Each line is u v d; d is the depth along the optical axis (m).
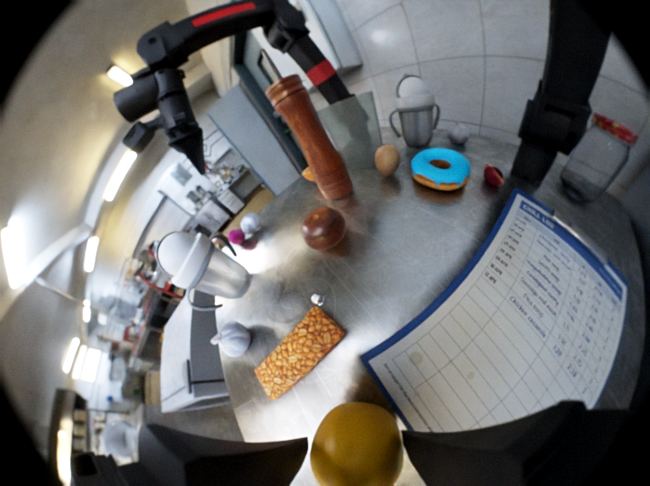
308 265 0.186
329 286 0.156
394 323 0.107
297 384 0.104
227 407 0.563
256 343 0.149
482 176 0.133
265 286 0.198
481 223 0.109
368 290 0.135
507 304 0.061
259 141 1.441
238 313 0.192
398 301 0.116
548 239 0.050
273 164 1.731
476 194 0.127
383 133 0.353
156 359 0.921
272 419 0.083
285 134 1.444
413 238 0.142
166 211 2.462
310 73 0.185
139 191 1.717
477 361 0.054
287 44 0.115
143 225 2.021
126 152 0.761
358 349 0.107
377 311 0.120
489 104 0.134
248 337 0.145
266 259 0.233
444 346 0.074
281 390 0.093
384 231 0.164
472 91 0.143
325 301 0.147
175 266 0.112
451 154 0.141
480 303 0.075
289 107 0.121
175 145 0.115
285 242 0.235
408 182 0.192
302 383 0.103
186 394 0.156
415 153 0.228
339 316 0.132
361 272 0.149
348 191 0.234
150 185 1.881
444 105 0.239
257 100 1.023
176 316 0.390
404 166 0.218
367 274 0.145
